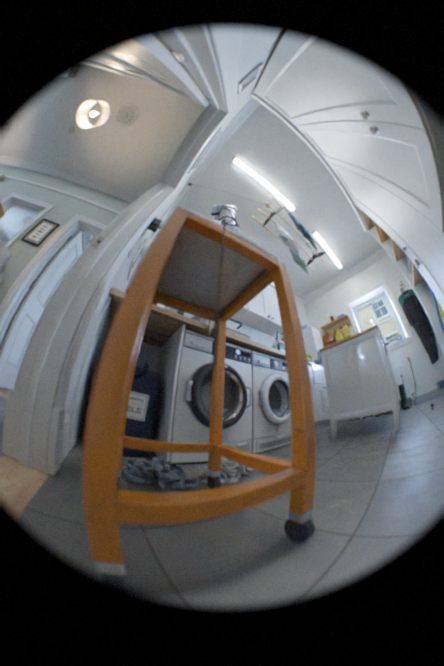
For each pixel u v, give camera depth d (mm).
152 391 864
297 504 183
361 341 1163
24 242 818
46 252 1002
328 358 1399
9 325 704
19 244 770
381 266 2501
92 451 105
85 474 85
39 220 969
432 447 206
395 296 2151
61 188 1233
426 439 294
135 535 119
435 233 332
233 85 261
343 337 2889
